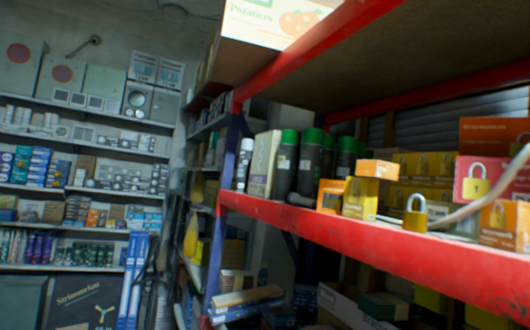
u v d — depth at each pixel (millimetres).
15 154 2770
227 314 1223
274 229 1795
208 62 2501
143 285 3088
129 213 3128
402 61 963
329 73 1141
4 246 2706
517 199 449
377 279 1530
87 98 3052
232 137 1525
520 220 366
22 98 2761
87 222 2960
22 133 2754
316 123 1923
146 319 3097
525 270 315
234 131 1530
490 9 659
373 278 1547
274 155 1058
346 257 1762
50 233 2885
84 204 3019
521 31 720
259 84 1217
